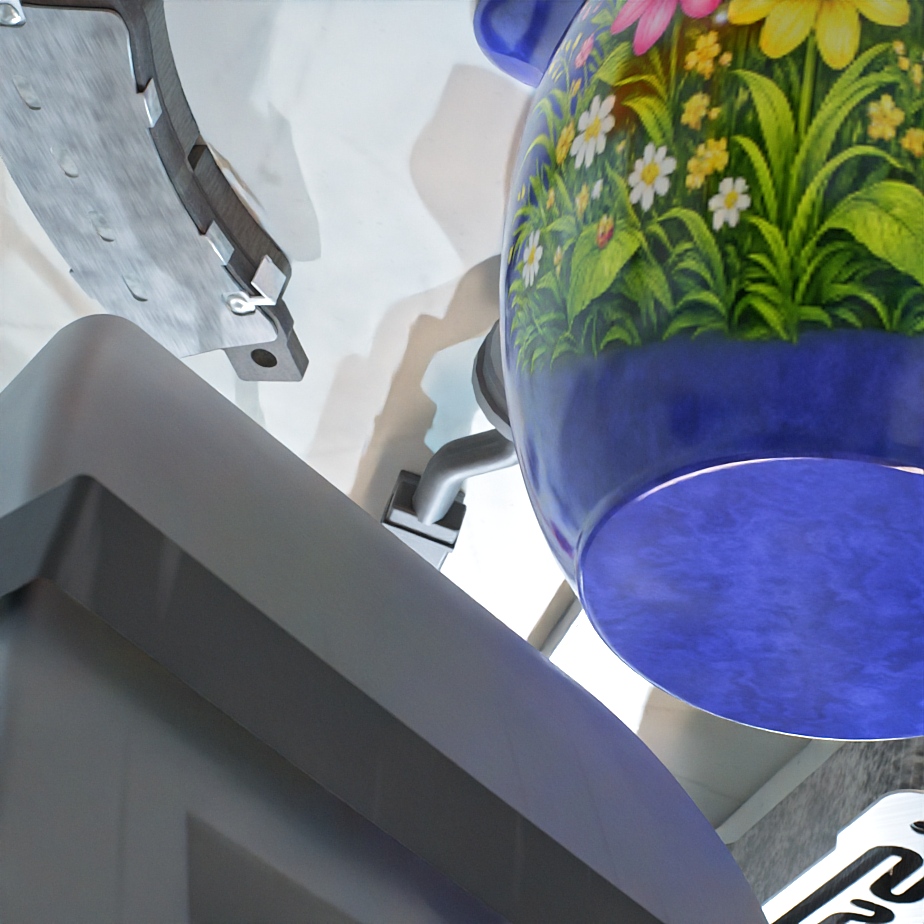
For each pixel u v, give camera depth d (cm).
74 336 13.3
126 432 11.6
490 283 36.0
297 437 42.3
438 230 35.2
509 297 22.2
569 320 20.3
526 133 23.3
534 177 22.1
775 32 19.8
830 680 21.5
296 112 33.5
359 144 33.8
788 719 22.5
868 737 22.4
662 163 19.8
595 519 20.0
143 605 9.3
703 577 20.3
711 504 19.2
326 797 10.1
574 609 44.0
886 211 18.4
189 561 9.8
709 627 21.2
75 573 9.0
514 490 41.7
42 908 7.3
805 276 18.4
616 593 21.0
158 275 36.0
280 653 10.0
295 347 37.4
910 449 18.1
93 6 30.5
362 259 36.5
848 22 19.6
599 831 13.2
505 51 30.2
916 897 39.0
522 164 22.9
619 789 14.3
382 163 34.1
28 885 7.3
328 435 41.9
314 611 12.0
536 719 13.9
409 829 10.0
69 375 11.9
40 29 31.1
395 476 42.5
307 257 36.9
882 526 18.9
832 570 19.7
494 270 35.7
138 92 31.9
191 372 14.6
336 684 10.2
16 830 7.5
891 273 18.2
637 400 19.3
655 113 20.2
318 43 31.9
